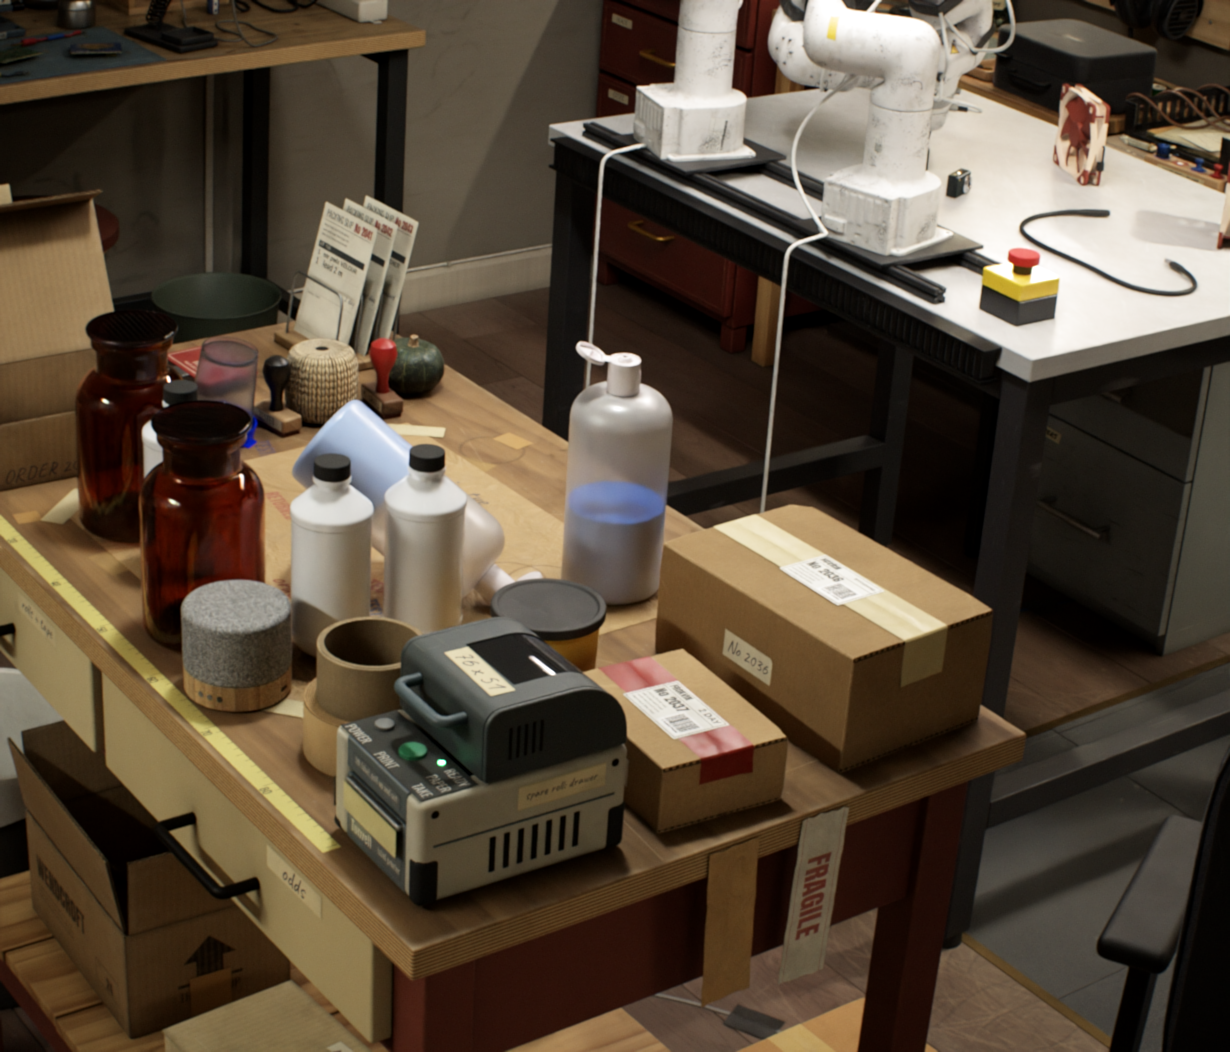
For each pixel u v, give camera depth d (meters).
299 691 2.021
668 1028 3.043
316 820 1.849
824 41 3.019
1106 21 4.597
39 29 4.111
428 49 4.981
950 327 2.928
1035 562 4.201
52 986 2.554
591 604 2.015
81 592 2.151
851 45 3.011
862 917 3.291
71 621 2.113
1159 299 3.067
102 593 2.153
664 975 1.942
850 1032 2.682
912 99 3.022
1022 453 2.917
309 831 1.834
